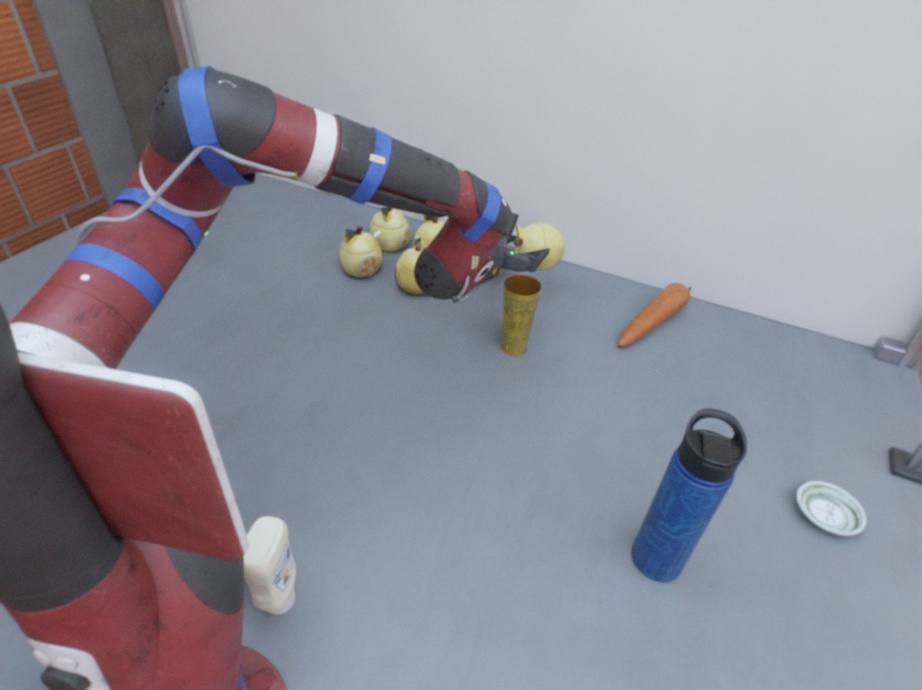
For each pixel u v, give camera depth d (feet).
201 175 2.208
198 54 5.301
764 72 3.490
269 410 3.448
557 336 4.078
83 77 6.193
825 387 3.795
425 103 4.579
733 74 3.565
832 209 3.741
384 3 4.275
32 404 1.043
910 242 3.654
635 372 3.829
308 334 3.985
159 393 0.998
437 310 4.248
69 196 6.517
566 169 4.373
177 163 2.166
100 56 6.279
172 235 2.391
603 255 4.639
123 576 1.370
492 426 3.424
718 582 2.748
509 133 4.411
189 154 2.108
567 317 4.248
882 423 3.572
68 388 1.026
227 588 1.652
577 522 2.960
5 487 1.036
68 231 4.856
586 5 3.705
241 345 3.873
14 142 5.856
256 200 5.398
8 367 0.980
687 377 3.813
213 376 3.643
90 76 6.254
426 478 3.126
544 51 3.971
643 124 3.954
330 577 2.689
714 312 4.367
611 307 4.362
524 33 3.963
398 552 2.796
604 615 2.608
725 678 2.430
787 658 2.502
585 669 2.434
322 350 3.868
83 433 1.093
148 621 1.488
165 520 1.243
